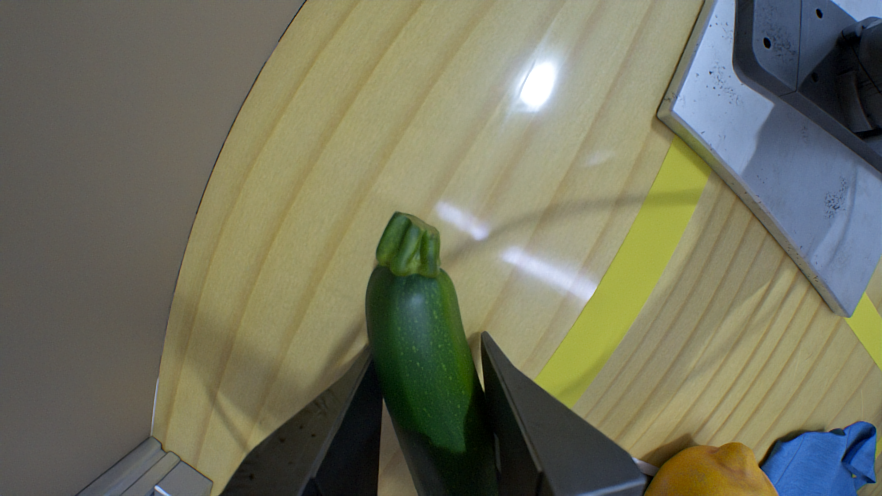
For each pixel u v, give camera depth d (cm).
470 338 12.7
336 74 11.2
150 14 5.5
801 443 13.0
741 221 11.7
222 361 13.2
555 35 10.8
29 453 6.2
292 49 11.0
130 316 10.1
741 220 11.7
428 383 9.1
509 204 11.9
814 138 9.8
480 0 10.6
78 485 8.9
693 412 13.3
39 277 5.6
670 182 11.6
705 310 12.4
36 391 6.2
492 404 9.6
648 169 11.5
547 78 11.1
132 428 12.3
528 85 11.2
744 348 12.8
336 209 12.0
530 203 11.9
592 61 10.9
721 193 11.6
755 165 10.2
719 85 9.8
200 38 7.4
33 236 5.1
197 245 12.3
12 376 5.3
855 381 13.2
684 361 12.8
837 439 12.0
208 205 12.1
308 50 11.0
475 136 11.5
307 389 13.3
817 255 10.7
